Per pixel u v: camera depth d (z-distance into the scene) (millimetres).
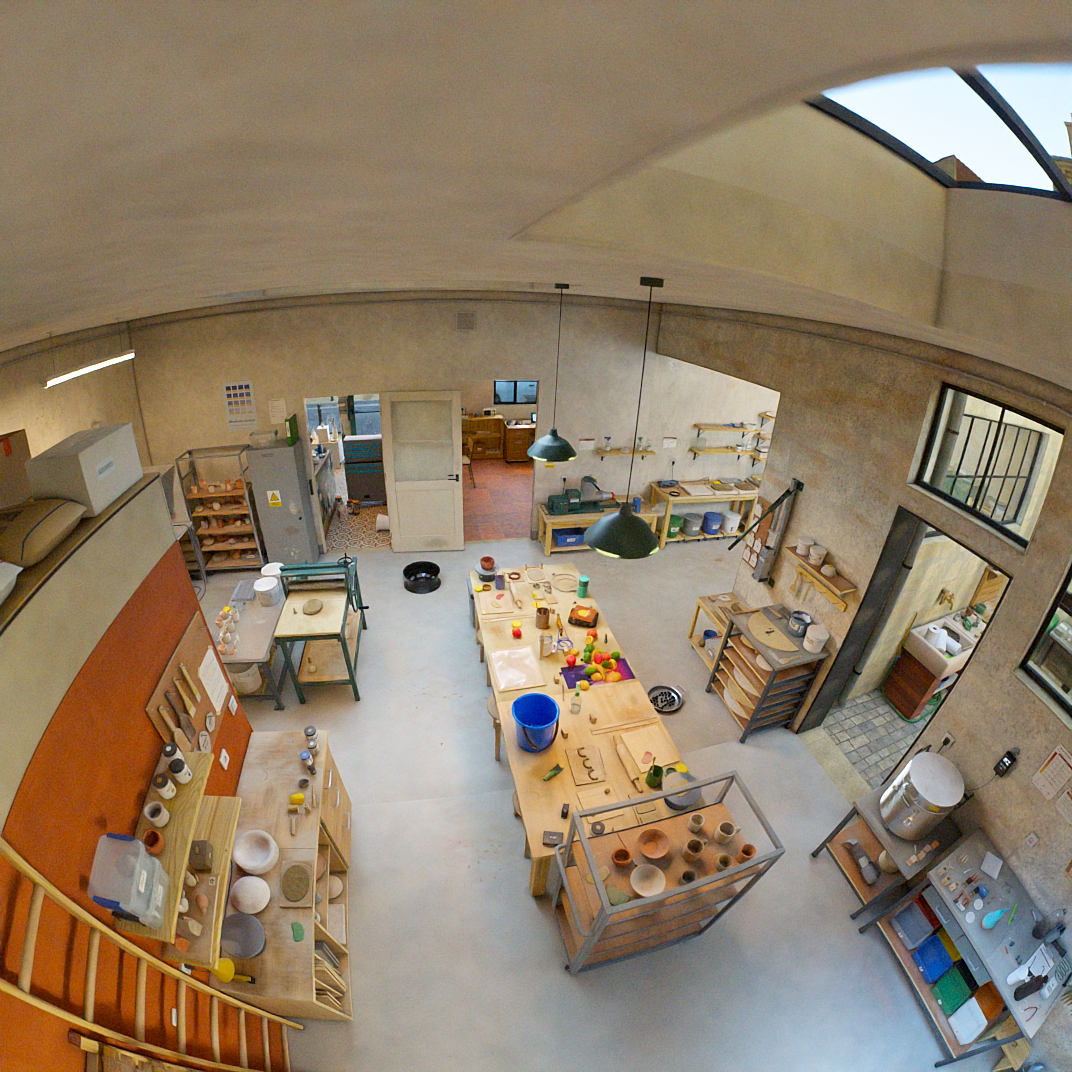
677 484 6465
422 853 2618
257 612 3788
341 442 8920
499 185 423
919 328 1380
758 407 6394
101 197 234
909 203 935
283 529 5277
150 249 522
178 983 807
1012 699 1681
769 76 142
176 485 4536
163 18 65
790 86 145
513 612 3796
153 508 1613
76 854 742
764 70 138
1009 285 826
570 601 3970
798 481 3512
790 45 110
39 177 138
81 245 356
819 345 3110
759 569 3844
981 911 1188
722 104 186
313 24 110
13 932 314
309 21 107
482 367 5347
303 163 301
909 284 1056
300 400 5020
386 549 6134
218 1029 906
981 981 845
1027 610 1650
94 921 589
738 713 3620
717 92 173
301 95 178
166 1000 747
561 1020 1682
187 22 75
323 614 3502
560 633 3574
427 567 5596
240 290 2115
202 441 4910
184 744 1552
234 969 1167
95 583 1188
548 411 5772
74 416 3255
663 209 866
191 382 4576
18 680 743
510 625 3647
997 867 1378
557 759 2541
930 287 1074
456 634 4684
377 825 2765
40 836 622
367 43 135
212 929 1062
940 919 1368
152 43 78
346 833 2479
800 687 3365
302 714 3567
